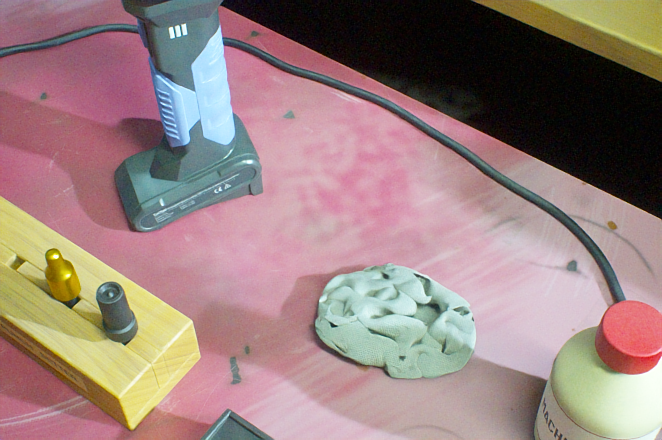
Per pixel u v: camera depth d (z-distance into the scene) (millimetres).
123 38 761
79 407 567
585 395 475
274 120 705
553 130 1203
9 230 595
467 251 631
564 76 1133
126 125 704
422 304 598
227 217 651
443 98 1287
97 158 685
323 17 1325
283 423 559
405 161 679
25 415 565
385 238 638
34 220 599
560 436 505
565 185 663
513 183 657
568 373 483
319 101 716
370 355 569
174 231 645
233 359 585
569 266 622
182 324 551
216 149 621
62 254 583
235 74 735
